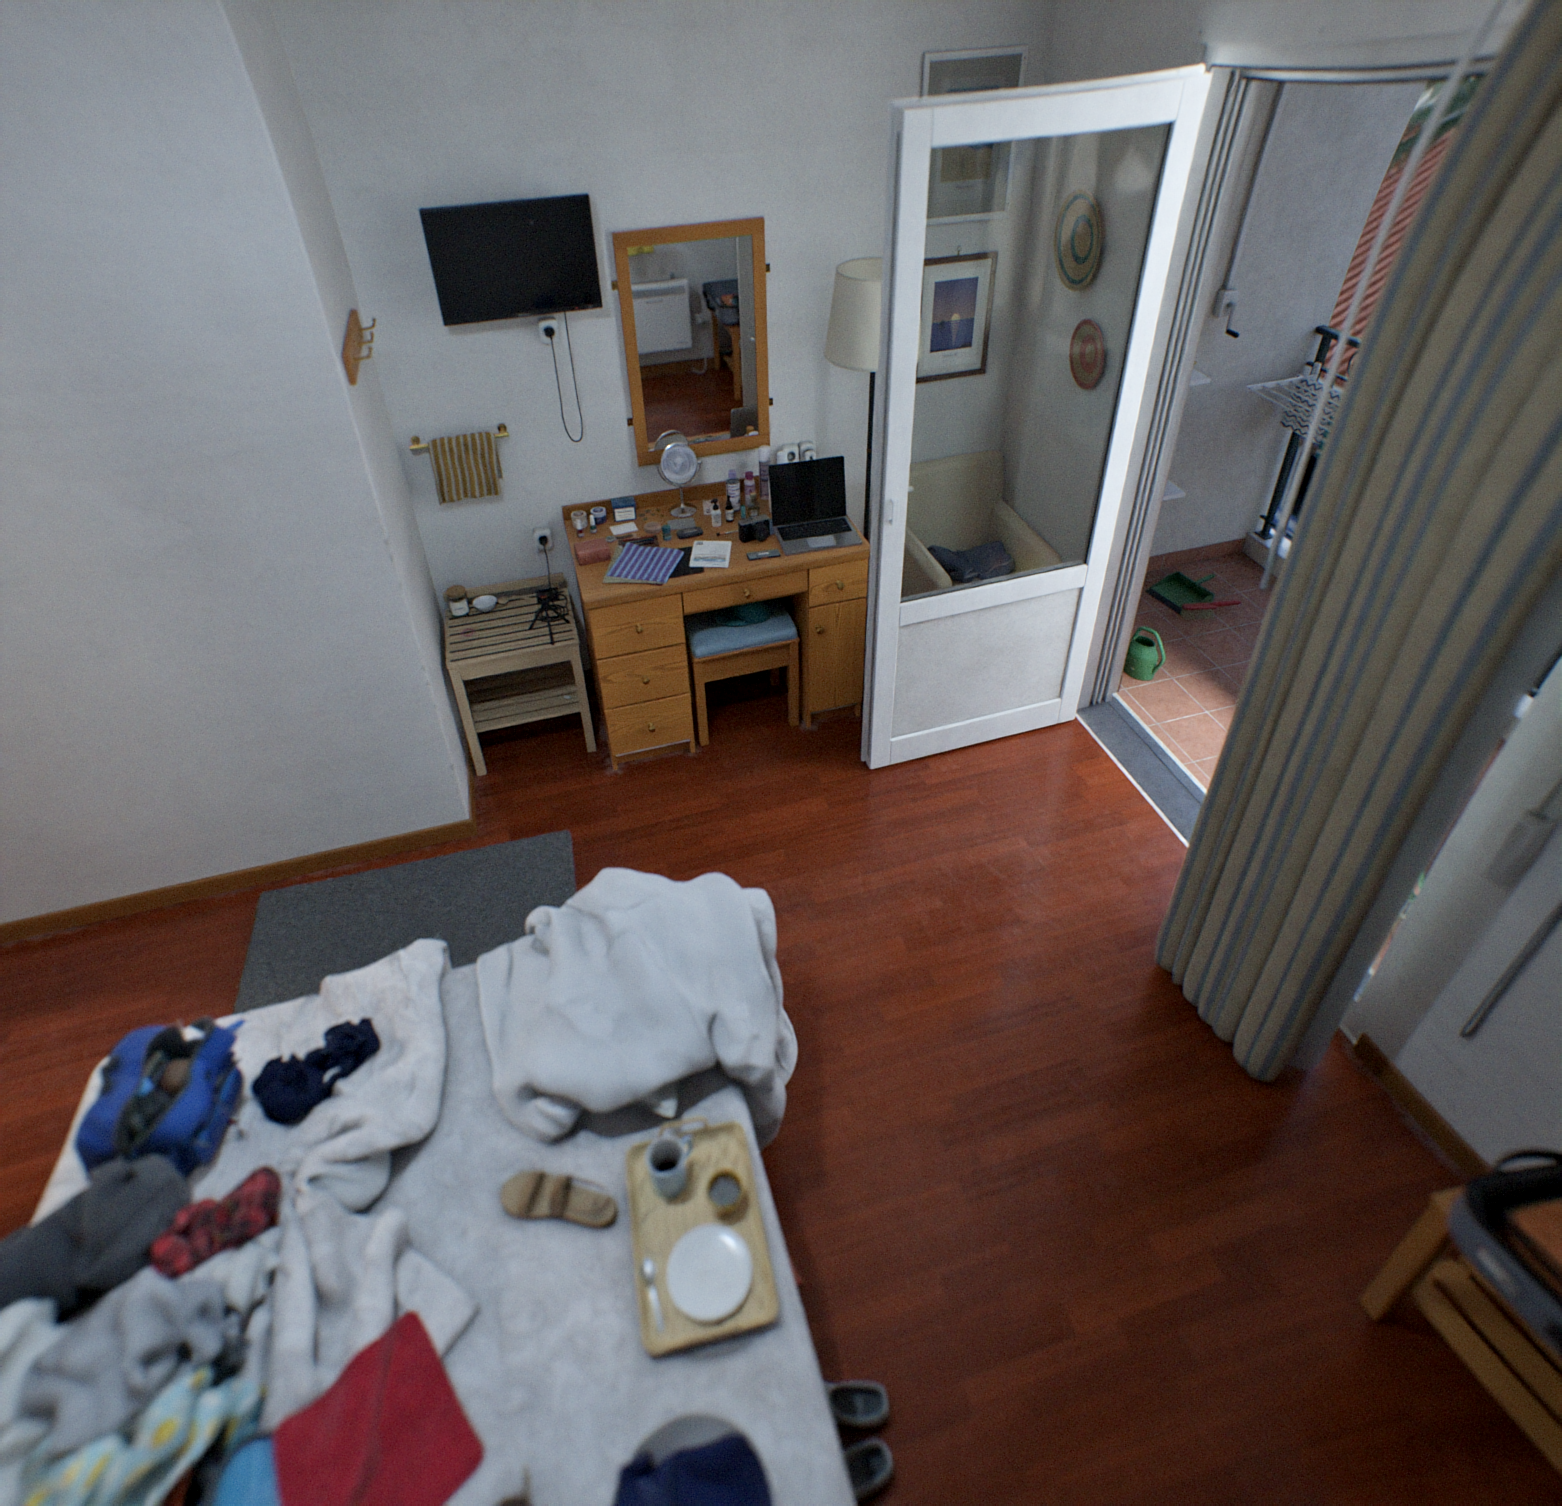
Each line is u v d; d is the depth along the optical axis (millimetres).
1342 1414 2142
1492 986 2344
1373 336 1861
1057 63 3333
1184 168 2768
